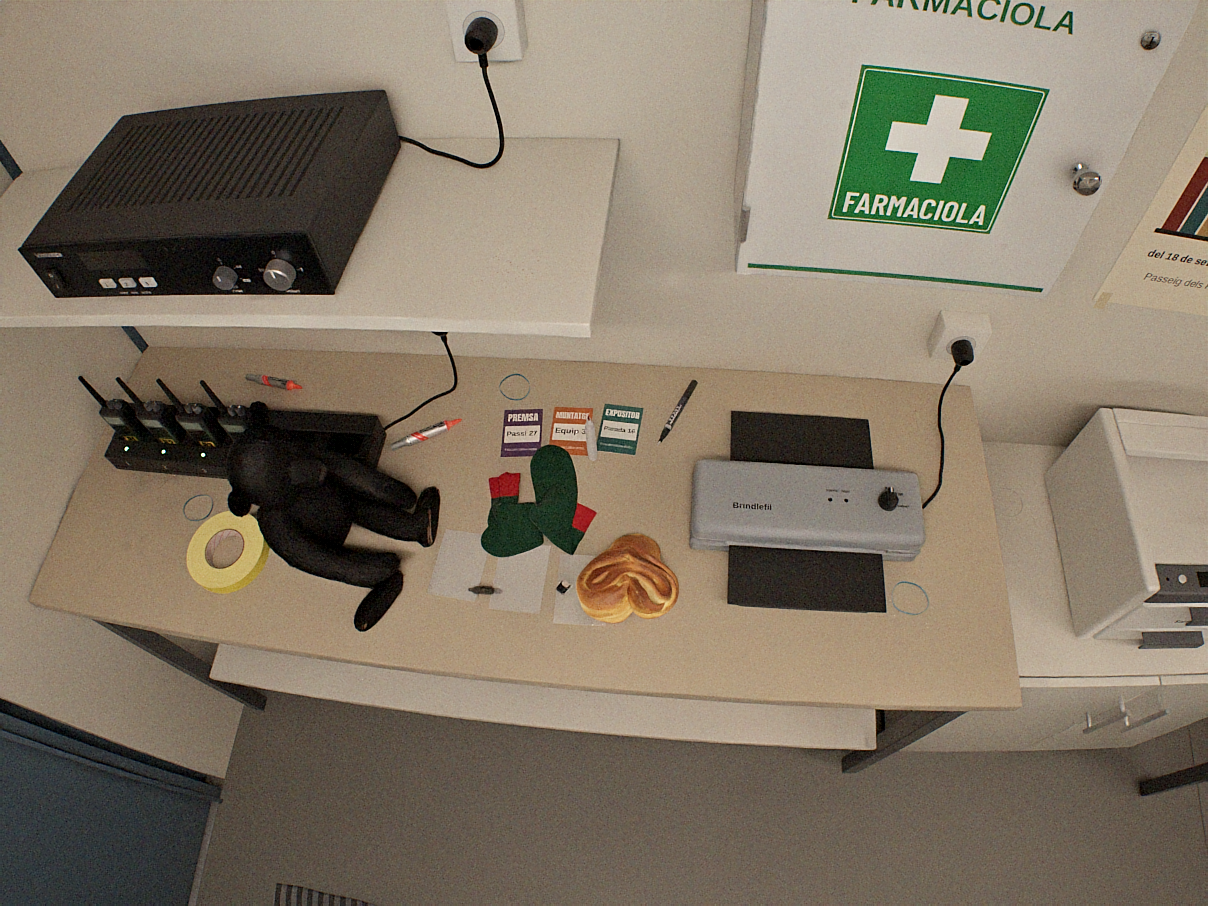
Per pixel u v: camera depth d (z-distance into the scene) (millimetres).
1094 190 687
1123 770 1686
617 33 816
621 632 1079
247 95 916
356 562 1068
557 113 921
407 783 1789
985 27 592
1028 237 794
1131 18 549
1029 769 1720
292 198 754
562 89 889
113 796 1366
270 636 1091
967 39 606
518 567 1142
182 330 1389
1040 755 1736
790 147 742
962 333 1130
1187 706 1284
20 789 1102
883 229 819
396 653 1072
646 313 1236
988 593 1080
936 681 1012
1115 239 964
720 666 1045
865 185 769
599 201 873
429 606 1112
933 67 638
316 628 1097
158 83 896
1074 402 1300
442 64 868
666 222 1063
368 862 1680
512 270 814
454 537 1174
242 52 857
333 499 1087
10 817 1070
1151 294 1038
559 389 1325
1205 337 1096
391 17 814
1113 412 1173
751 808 1727
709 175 982
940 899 1568
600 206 868
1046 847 1605
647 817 1728
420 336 1345
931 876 1601
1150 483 1141
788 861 1651
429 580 1135
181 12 802
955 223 794
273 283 759
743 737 1528
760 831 1695
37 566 1164
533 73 872
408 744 1845
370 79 891
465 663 1062
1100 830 1609
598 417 1289
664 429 1255
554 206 871
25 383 1119
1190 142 799
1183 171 839
